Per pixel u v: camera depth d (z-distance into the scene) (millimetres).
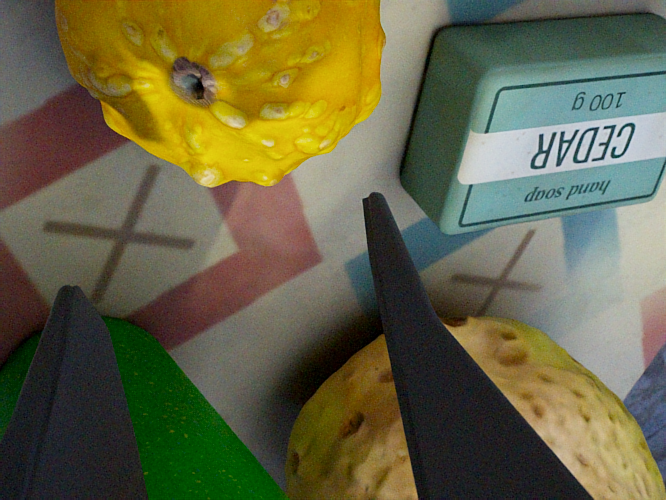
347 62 207
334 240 336
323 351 364
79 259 298
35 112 266
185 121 209
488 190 309
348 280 349
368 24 219
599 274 407
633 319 435
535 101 297
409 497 312
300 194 319
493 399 135
